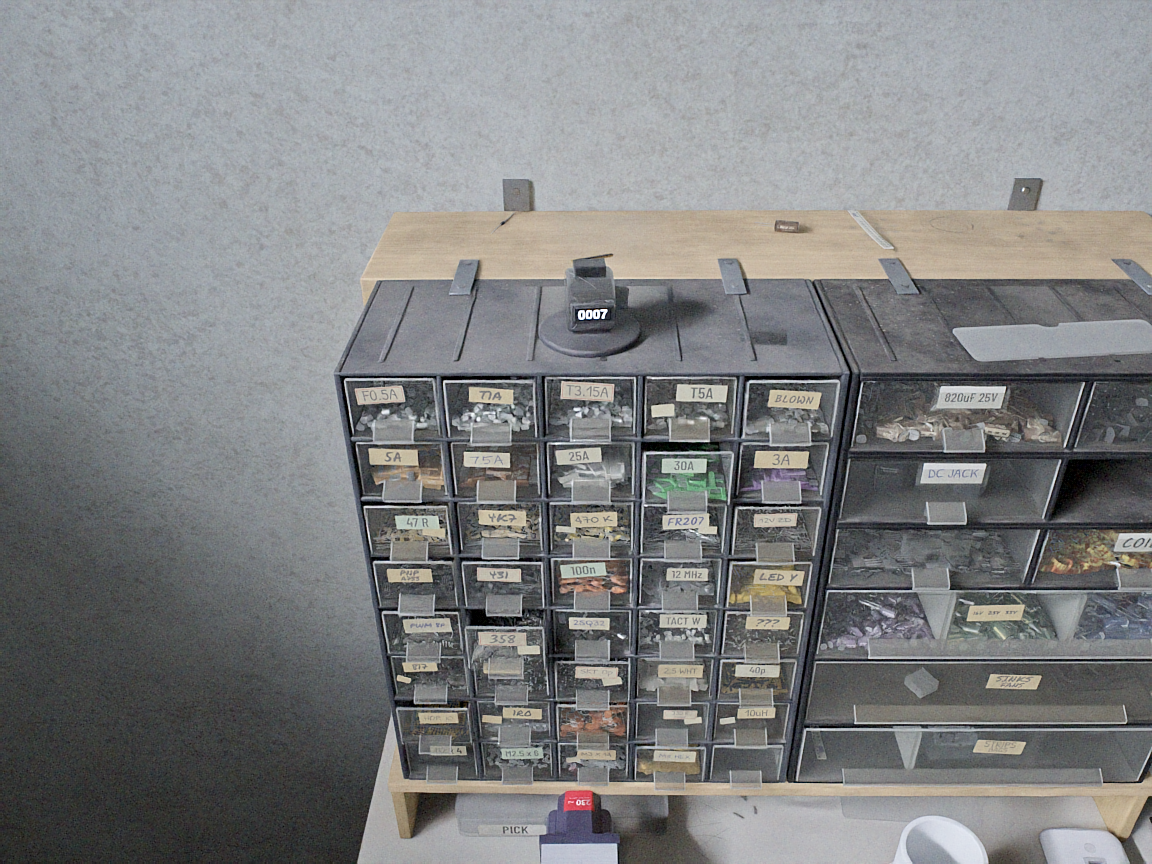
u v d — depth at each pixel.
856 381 0.649
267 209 0.911
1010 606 0.755
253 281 0.952
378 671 1.240
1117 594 0.822
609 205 0.903
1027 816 0.943
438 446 0.739
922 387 0.727
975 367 0.649
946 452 0.678
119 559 1.149
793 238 0.841
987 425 0.675
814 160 0.876
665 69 0.836
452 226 0.874
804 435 0.677
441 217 0.893
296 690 1.263
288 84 0.849
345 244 0.929
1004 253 0.809
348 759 1.335
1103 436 0.679
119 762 1.351
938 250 0.816
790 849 0.919
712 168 0.882
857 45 0.821
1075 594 0.770
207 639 1.217
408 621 0.772
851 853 0.914
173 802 1.397
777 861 0.908
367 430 0.690
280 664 1.238
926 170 0.878
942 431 0.676
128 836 1.444
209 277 0.950
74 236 0.930
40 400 1.031
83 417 1.042
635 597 0.757
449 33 0.824
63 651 1.235
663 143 0.870
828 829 0.936
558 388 0.714
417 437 0.682
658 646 0.798
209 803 1.396
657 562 0.789
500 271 0.790
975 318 0.709
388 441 0.743
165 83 0.850
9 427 1.051
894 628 0.799
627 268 0.791
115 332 0.985
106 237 0.930
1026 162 0.872
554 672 0.822
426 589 0.758
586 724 0.848
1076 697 0.847
